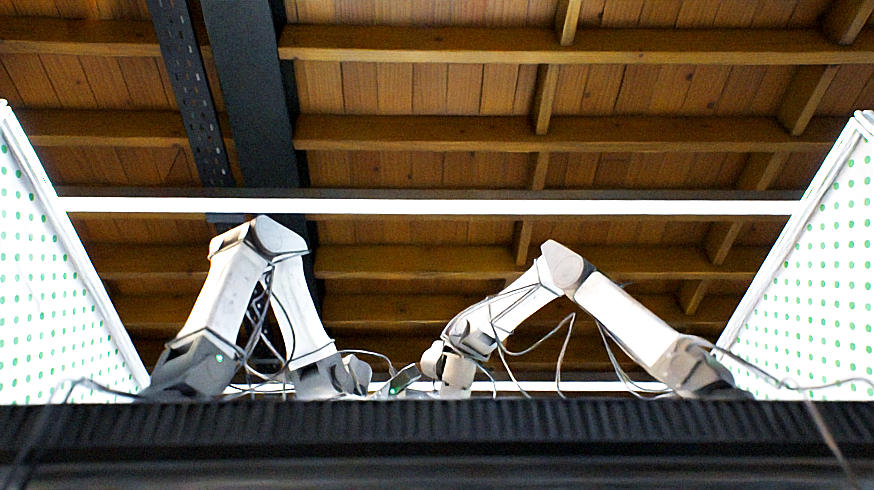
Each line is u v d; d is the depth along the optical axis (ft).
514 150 7.983
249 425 1.753
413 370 3.537
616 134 8.075
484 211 7.617
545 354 11.516
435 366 3.783
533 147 7.958
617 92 8.163
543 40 7.255
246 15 6.541
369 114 8.298
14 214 3.319
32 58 7.667
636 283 10.835
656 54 7.109
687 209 7.679
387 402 1.824
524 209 7.610
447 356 3.722
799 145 8.052
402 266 9.654
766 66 7.963
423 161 8.863
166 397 2.212
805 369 3.806
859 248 3.367
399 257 9.801
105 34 7.034
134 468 1.816
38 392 3.545
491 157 8.843
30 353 3.466
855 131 3.334
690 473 1.829
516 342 11.701
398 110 8.264
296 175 8.023
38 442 1.704
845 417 1.846
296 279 3.243
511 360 11.393
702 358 2.419
